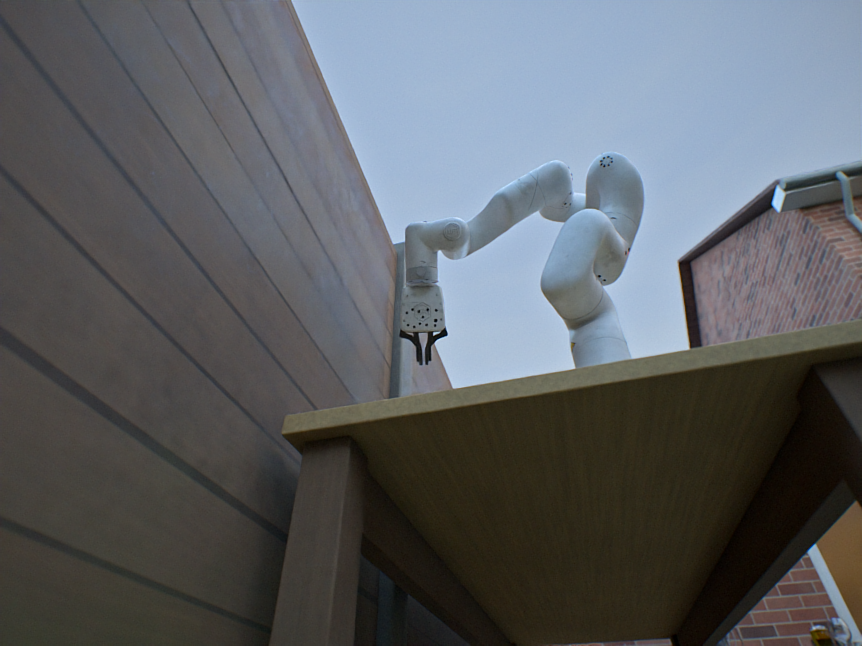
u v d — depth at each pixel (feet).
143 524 1.453
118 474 1.403
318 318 2.998
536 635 5.431
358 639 2.685
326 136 3.798
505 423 2.014
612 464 2.277
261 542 2.004
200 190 2.060
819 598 9.992
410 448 2.186
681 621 4.858
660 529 2.908
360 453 2.171
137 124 1.757
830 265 15.846
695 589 3.934
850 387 1.598
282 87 3.129
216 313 2.008
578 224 2.846
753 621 10.097
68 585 1.195
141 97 1.804
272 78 3.002
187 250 1.902
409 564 2.680
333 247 3.486
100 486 1.338
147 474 1.505
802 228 17.017
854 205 16.357
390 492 2.546
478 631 4.098
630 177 3.075
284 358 2.491
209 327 1.946
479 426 2.035
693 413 1.940
